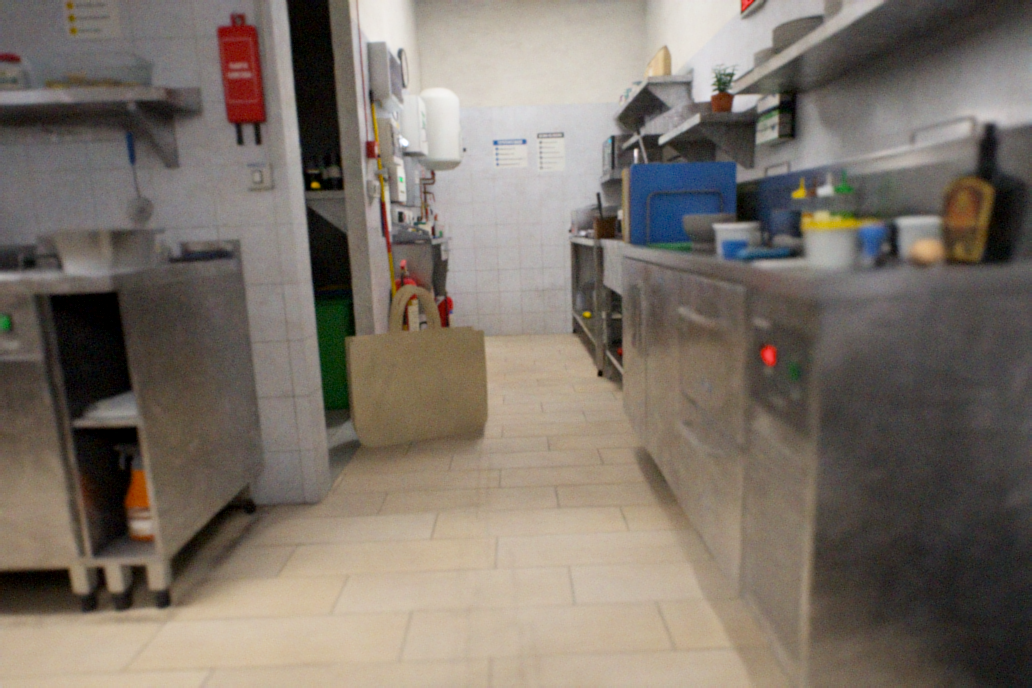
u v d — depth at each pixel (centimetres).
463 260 593.0
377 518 225.6
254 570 193.4
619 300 601.0
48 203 221.2
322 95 566.8
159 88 192.5
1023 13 151.5
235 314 217.1
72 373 163.6
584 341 557.5
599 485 247.1
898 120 201.7
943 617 108.3
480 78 565.8
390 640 157.7
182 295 183.1
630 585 177.8
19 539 164.5
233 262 217.1
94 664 152.8
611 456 277.6
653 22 529.8
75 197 221.0
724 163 246.7
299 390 233.5
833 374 100.8
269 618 168.7
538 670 145.0
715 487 153.9
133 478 175.9
